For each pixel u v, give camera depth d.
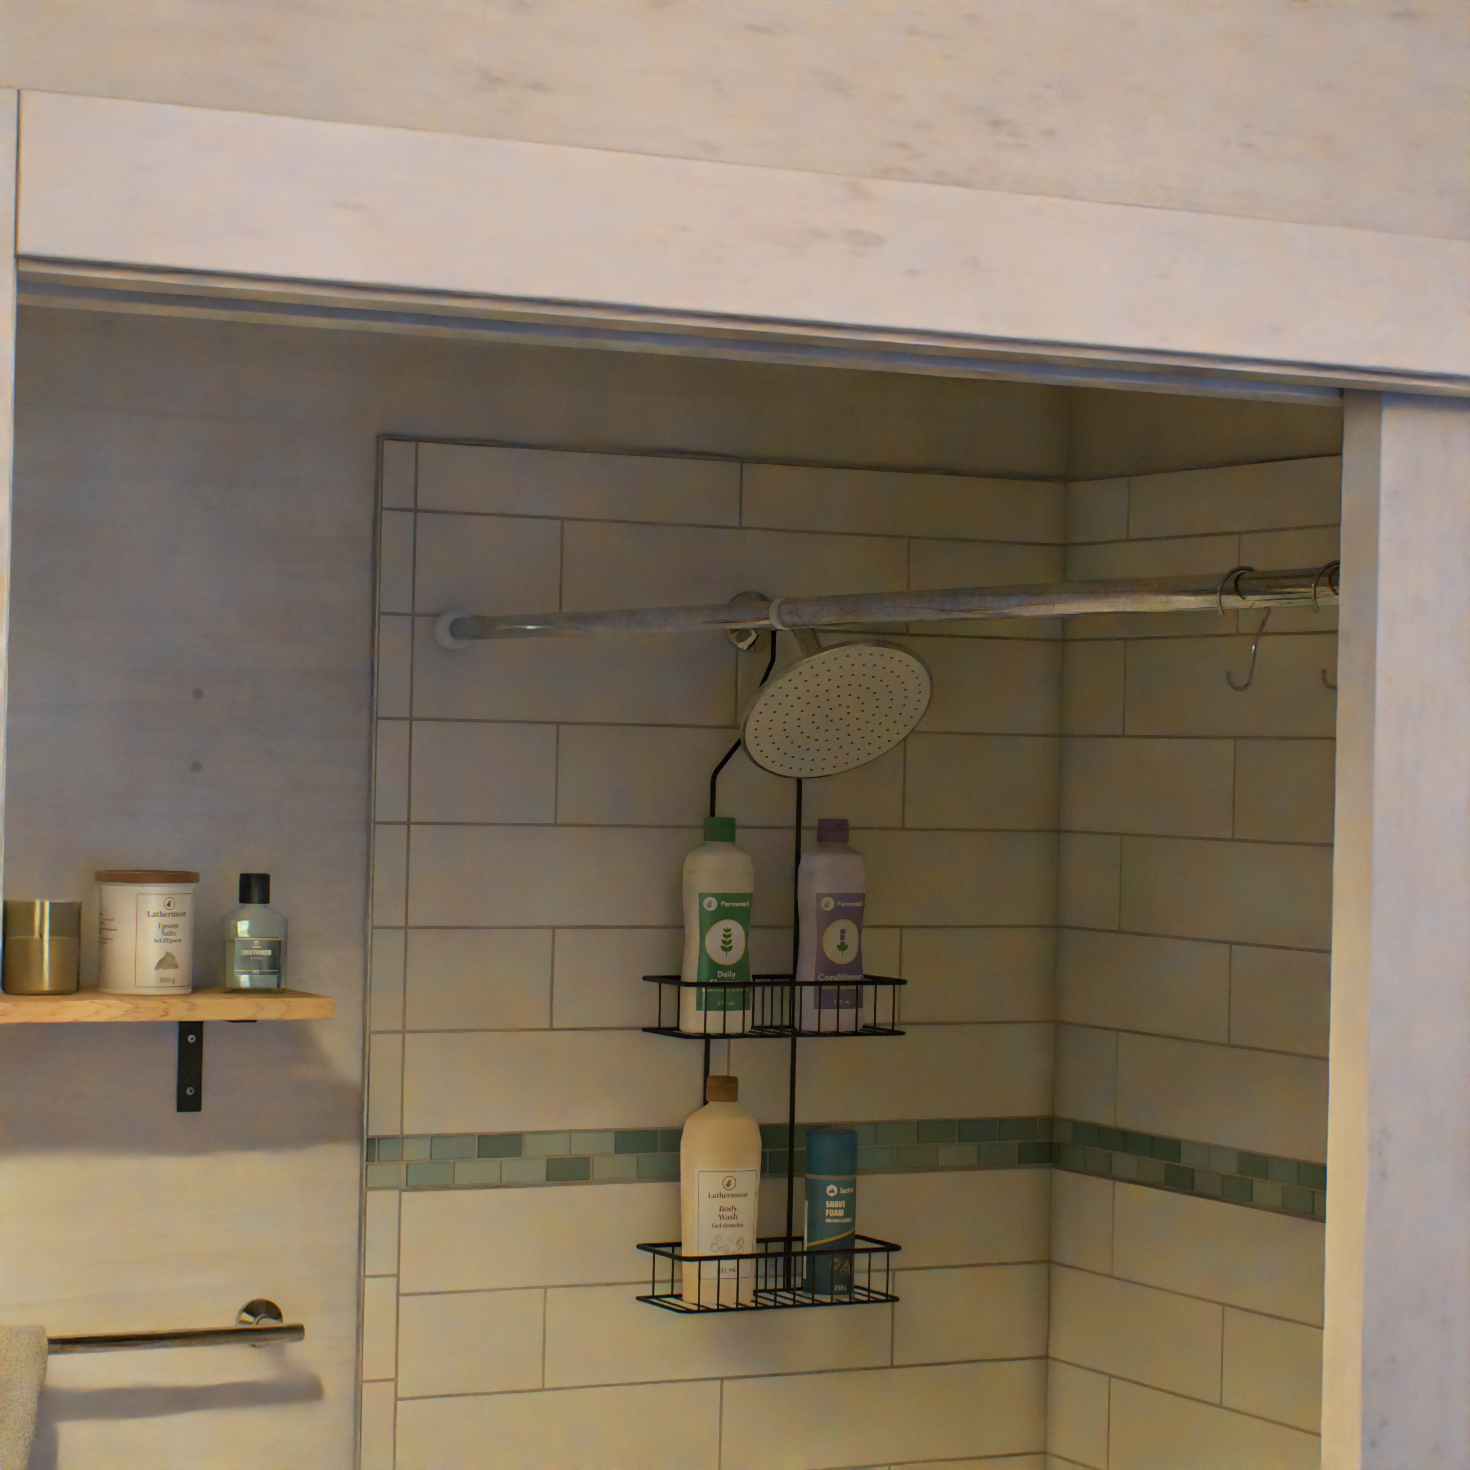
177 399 3.556
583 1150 3.749
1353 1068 1.961
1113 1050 3.904
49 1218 3.502
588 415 3.757
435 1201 3.675
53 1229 3.504
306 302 1.658
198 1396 3.571
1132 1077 3.871
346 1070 3.640
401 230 1.633
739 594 3.825
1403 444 1.958
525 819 3.717
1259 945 3.681
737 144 1.726
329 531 3.628
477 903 3.693
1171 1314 3.799
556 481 3.731
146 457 3.542
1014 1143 3.986
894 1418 3.919
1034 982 3.996
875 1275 3.907
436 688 3.672
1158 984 3.832
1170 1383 3.798
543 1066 3.728
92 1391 3.522
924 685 3.673
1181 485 3.815
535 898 3.723
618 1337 3.769
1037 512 3.994
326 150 1.617
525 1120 3.719
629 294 1.685
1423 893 1.965
